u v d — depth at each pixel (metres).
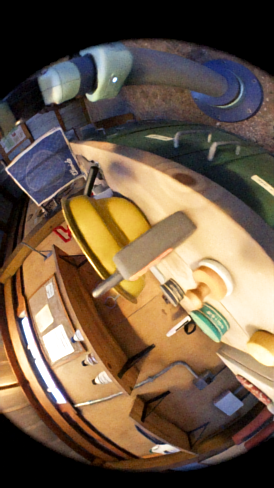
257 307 0.110
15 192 1.469
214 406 0.315
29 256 0.891
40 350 0.509
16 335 0.532
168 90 0.380
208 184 0.112
